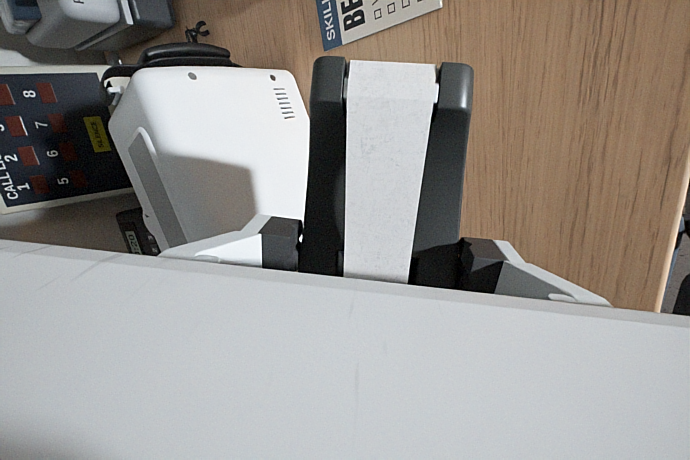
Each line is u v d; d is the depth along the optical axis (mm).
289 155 266
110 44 433
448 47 204
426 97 72
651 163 161
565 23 165
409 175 81
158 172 215
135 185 254
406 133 76
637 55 153
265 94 260
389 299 55
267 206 243
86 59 533
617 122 165
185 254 77
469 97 72
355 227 90
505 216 214
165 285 53
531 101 185
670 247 167
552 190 192
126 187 526
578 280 198
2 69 429
